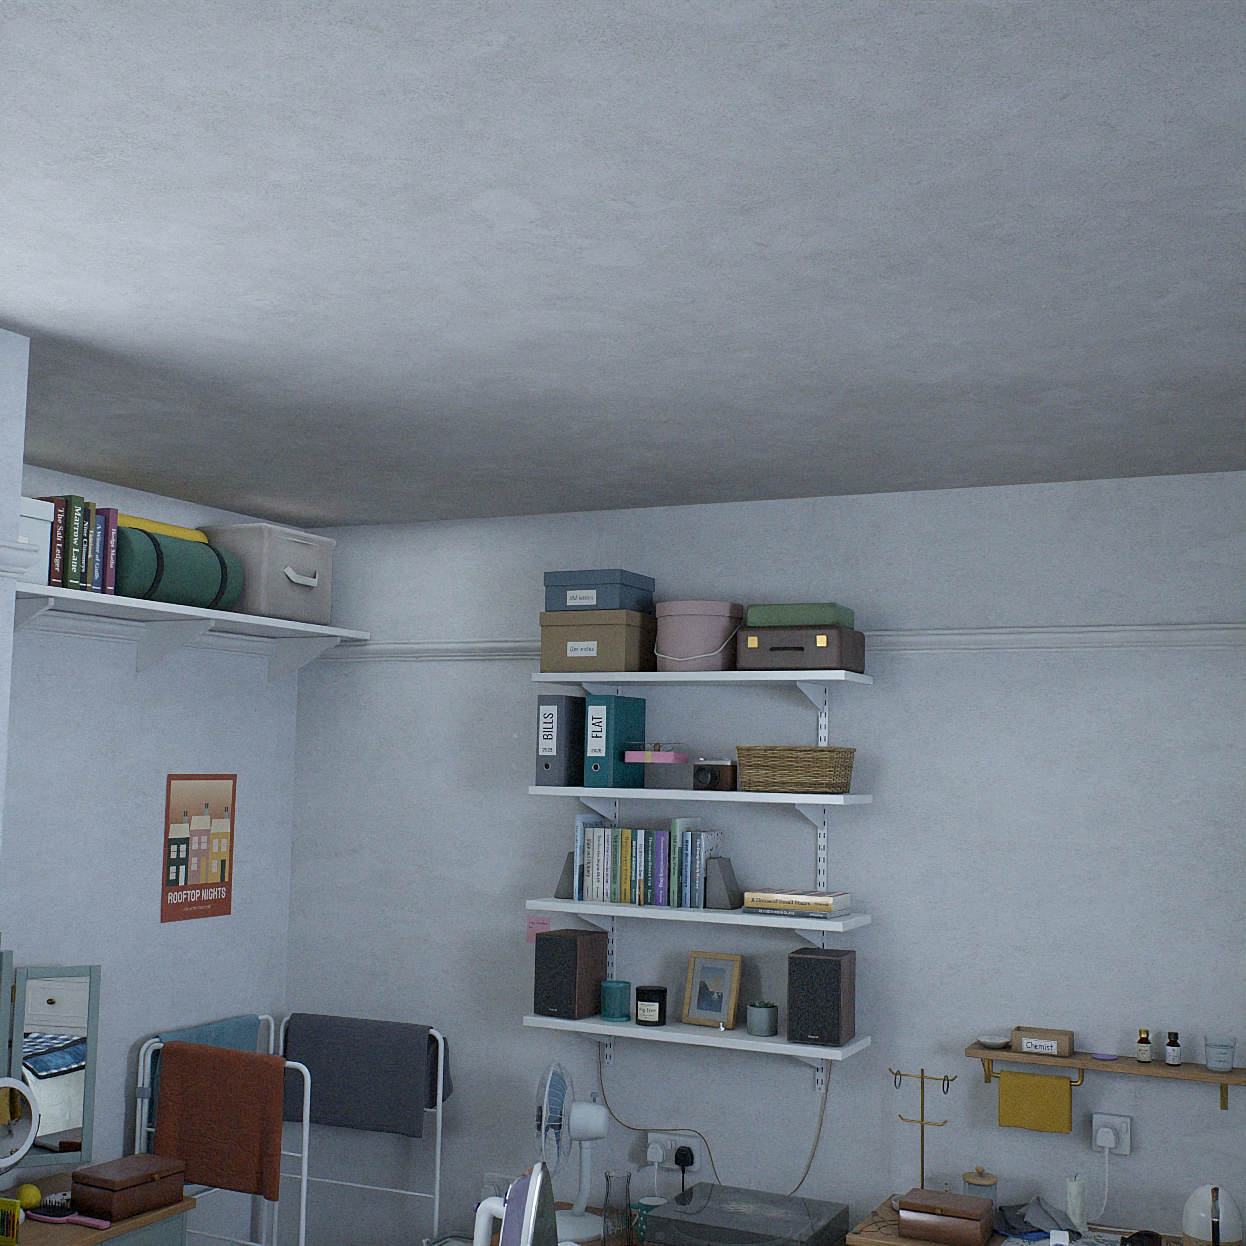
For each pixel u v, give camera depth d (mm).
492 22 1497
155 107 1711
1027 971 3751
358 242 2147
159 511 4292
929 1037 3844
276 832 4724
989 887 3810
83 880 4010
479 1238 2670
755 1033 3853
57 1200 3598
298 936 4745
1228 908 3560
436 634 4614
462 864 4502
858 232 2065
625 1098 4202
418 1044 4345
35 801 3871
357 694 4725
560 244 2137
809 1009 3745
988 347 2615
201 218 2063
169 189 1959
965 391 2923
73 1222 3486
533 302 2411
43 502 3560
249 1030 4445
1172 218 1988
